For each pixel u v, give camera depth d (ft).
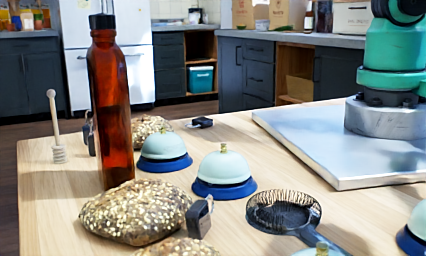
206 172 1.665
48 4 15.653
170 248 1.037
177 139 1.983
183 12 17.879
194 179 1.844
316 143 2.114
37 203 1.645
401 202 1.582
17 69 13.756
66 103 16.010
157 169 1.922
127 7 14.462
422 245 1.217
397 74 2.103
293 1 9.806
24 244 1.353
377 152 1.962
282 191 1.702
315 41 8.031
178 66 16.181
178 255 1.022
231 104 11.887
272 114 2.718
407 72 2.102
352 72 7.375
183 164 1.966
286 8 9.889
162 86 16.114
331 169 1.769
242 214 1.518
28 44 13.711
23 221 1.504
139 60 15.064
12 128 13.797
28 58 13.816
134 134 2.233
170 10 17.626
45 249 1.322
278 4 10.223
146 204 1.355
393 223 1.430
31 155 2.210
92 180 1.860
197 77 16.659
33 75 14.020
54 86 14.375
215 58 17.123
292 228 1.398
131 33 14.724
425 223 1.216
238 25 11.167
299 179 1.817
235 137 2.439
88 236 1.393
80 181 1.852
